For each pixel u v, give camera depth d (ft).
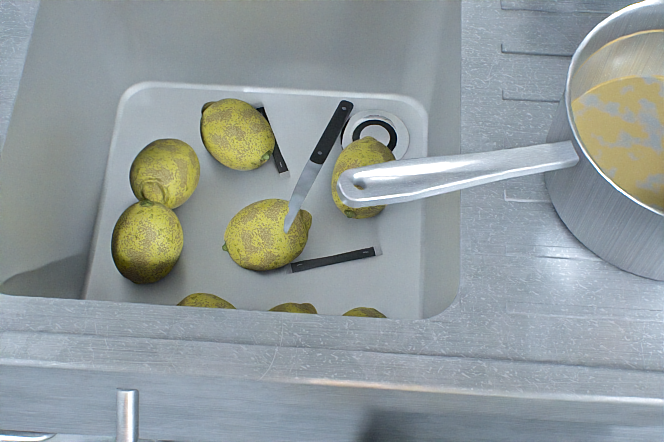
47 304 2.475
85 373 2.375
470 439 3.052
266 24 3.546
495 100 2.764
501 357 2.412
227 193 3.673
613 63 2.672
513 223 2.584
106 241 3.580
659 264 2.404
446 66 3.240
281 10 3.473
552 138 2.524
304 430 3.083
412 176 2.215
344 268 3.532
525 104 2.758
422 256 3.550
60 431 3.293
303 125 3.813
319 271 3.526
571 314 2.455
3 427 3.294
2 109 2.747
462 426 2.928
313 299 3.475
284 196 3.668
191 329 2.445
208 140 3.573
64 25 3.160
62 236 3.241
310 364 2.348
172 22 3.570
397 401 2.415
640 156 2.645
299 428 3.066
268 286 3.498
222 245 3.573
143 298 3.476
